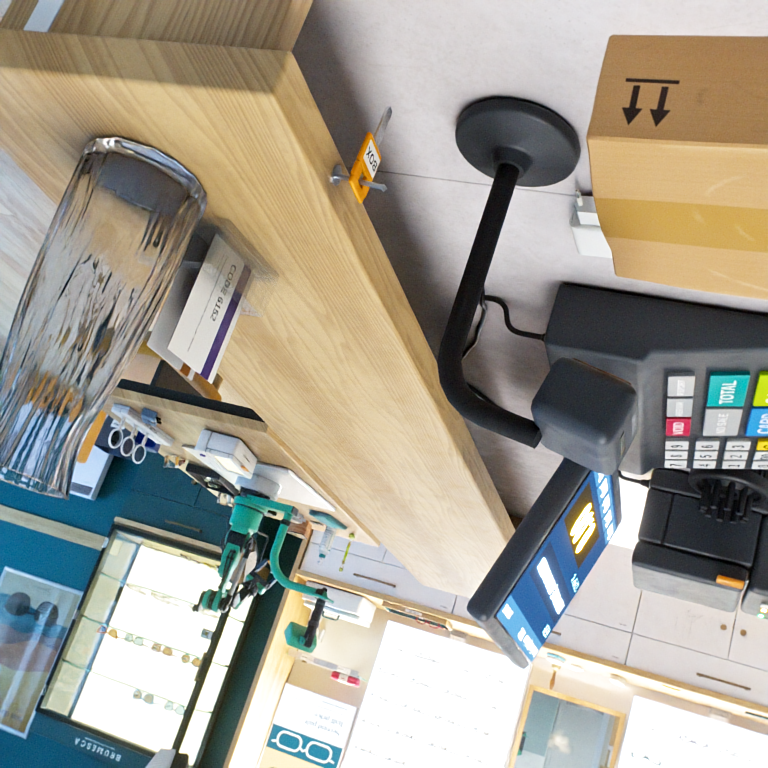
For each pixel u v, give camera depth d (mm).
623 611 4720
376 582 5106
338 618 5176
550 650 4737
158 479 5761
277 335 800
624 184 601
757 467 1077
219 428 2661
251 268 688
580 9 587
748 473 1127
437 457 982
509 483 1601
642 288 872
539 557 843
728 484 1146
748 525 1222
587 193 763
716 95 554
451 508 1168
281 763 5203
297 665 5435
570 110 677
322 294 690
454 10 623
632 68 580
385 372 798
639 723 4810
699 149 550
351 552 5209
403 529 1382
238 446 2682
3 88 561
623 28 590
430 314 1075
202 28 527
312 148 531
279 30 513
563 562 939
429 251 938
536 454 1413
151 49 516
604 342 867
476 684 5089
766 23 552
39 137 605
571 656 4691
